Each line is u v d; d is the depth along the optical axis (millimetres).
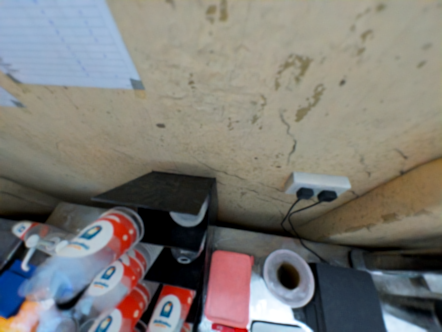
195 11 192
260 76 244
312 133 322
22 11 219
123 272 323
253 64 231
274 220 894
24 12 220
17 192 1108
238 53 222
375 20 174
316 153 371
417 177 350
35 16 222
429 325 421
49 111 394
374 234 507
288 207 691
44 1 205
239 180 547
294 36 197
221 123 338
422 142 299
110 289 294
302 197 448
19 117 435
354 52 201
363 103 254
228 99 286
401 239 507
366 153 346
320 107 272
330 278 506
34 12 218
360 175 416
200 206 321
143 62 254
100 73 281
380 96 241
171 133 391
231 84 262
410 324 482
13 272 674
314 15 179
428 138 290
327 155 371
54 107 378
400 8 164
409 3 161
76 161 628
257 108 293
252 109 296
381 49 194
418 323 449
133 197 337
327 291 489
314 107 273
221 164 478
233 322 497
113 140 459
